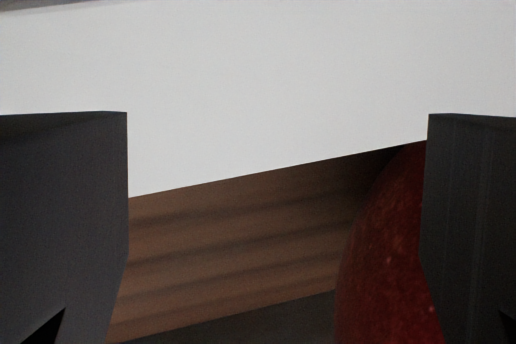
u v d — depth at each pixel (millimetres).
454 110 159
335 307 221
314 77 138
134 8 115
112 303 87
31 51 114
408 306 199
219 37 125
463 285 81
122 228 89
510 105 165
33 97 120
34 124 71
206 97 133
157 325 263
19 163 62
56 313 71
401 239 204
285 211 239
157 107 131
